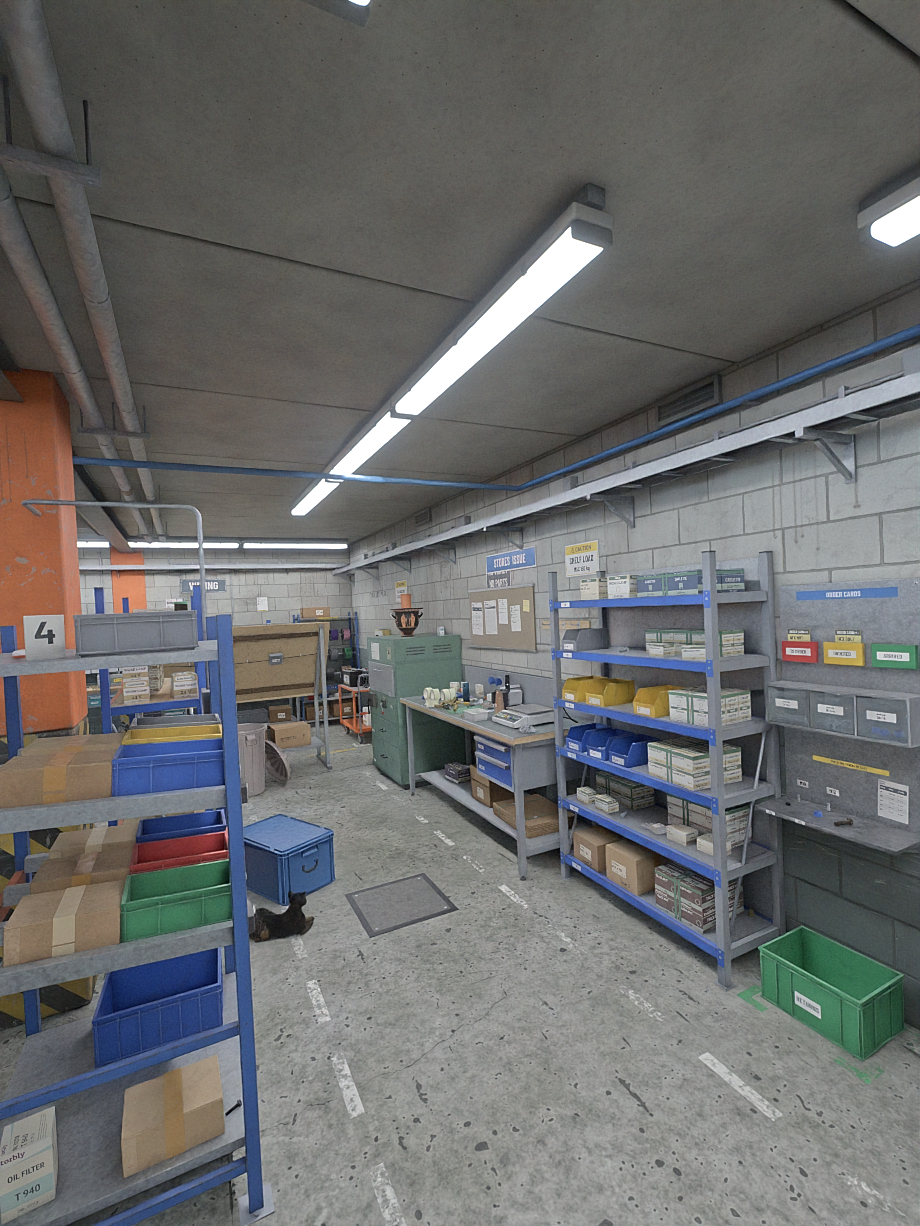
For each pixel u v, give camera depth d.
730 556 2.803
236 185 1.447
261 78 1.163
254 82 1.171
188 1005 2.025
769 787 2.594
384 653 5.568
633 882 2.975
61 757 1.583
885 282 2.050
